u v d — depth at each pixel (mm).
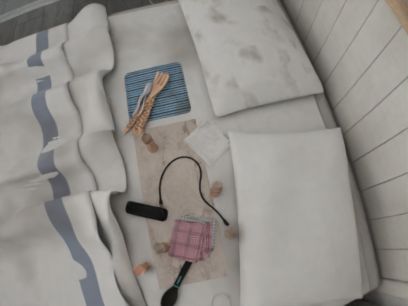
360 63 873
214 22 1129
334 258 836
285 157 941
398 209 809
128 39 1251
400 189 788
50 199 1013
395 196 819
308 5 1111
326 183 903
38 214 908
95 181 1039
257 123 1101
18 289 915
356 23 825
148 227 992
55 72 1180
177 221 977
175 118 1118
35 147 1081
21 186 1024
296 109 1117
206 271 941
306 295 816
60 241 962
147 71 1187
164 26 1267
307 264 830
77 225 934
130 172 1056
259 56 1067
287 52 1080
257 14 1124
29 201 1015
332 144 961
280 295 817
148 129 1106
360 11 781
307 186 906
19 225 896
